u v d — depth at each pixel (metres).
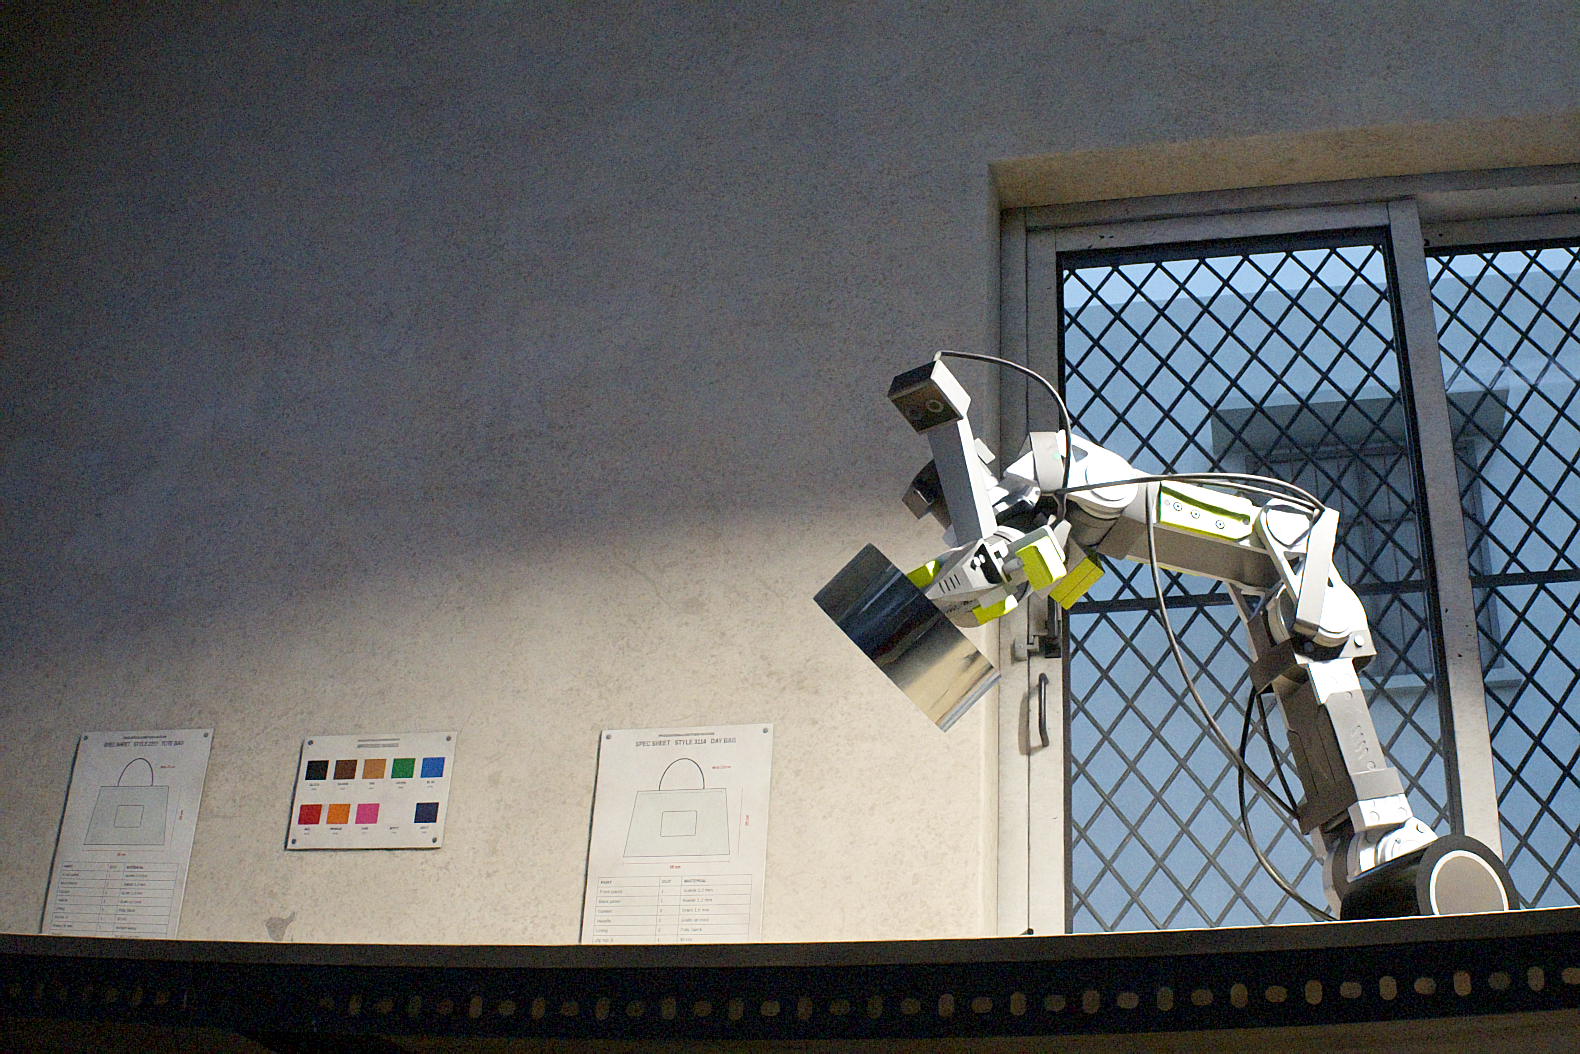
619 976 0.960
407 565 2.274
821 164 2.467
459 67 2.706
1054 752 2.110
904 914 1.933
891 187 2.424
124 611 2.327
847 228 2.404
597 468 2.291
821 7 2.617
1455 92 2.331
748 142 2.512
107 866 2.137
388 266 2.531
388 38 2.774
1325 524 1.378
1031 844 2.061
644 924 1.977
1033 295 2.430
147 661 2.280
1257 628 1.366
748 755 2.054
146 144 2.775
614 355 2.374
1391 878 1.027
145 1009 0.999
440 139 2.636
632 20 2.681
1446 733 2.033
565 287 2.447
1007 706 2.144
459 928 2.018
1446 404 2.235
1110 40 2.482
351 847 2.089
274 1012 0.984
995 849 2.045
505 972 0.972
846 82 2.534
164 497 2.408
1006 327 2.407
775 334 2.340
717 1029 0.936
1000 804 2.086
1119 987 0.908
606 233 2.480
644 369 2.353
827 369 2.298
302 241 2.591
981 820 1.971
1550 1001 0.862
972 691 1.112
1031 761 2.110
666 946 0.964
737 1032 0.933
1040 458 1.325
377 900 2.054
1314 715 1.330
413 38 2.761
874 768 2.023
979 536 1.280
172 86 2.832
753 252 2.414
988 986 0.921
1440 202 2.405
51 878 2.148
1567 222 2.398
